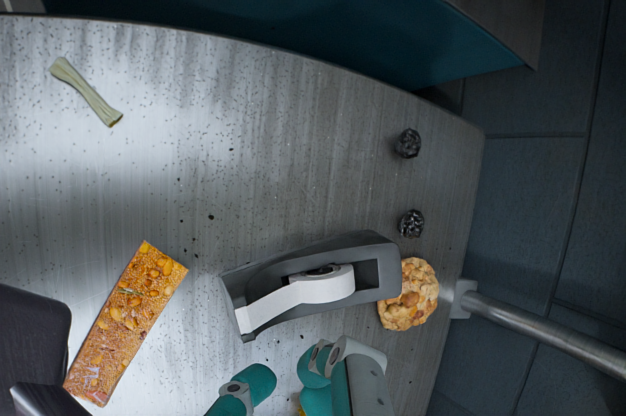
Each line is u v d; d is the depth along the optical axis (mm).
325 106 248
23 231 194
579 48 263
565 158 330
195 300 283
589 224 328
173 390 310
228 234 269
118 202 219
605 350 294
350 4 264
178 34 175
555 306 394
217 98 212
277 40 359
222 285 267
